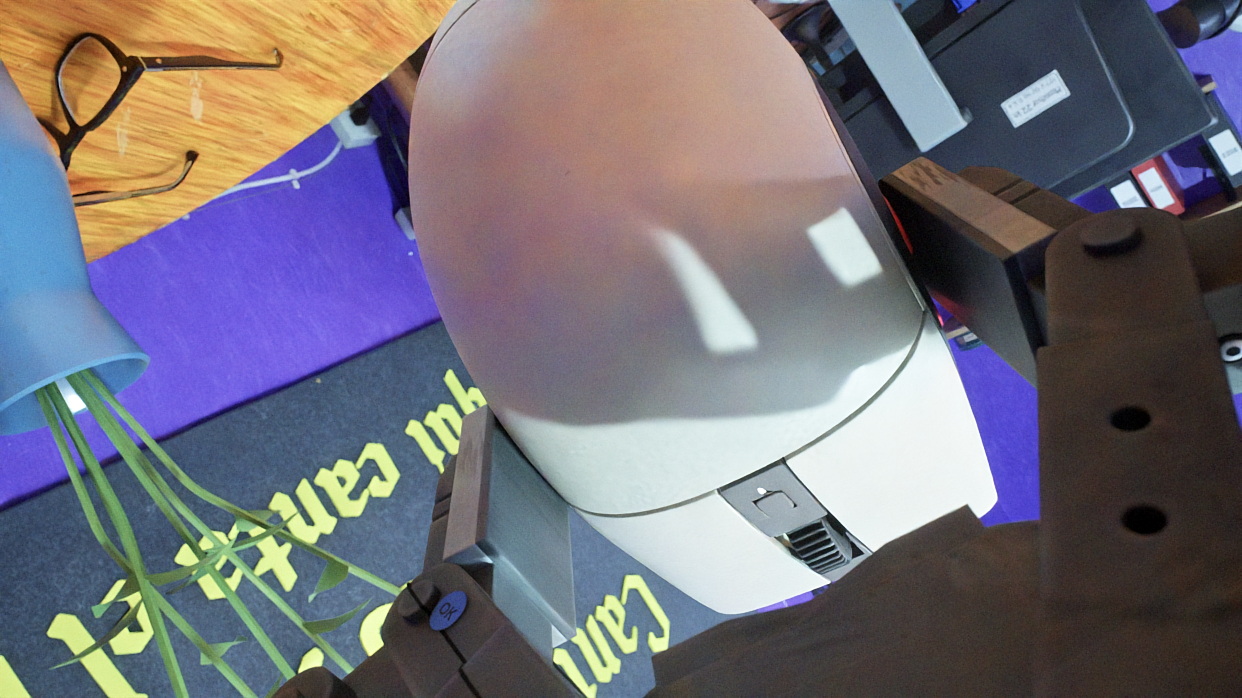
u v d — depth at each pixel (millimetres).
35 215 297
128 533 288
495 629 80
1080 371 60
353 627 1163
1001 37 964
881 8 1001
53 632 926
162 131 537
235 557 340
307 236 1411
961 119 999
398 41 606
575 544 1502
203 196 654
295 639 1103
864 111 1090
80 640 940
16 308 285
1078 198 2450
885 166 1098
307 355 1317
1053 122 963
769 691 60
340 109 652
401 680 90
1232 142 1965
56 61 423
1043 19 933
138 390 1121
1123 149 953
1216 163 2221
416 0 569
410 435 1358
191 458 1109
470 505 104
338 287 1411
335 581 304
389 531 1261
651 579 1595
